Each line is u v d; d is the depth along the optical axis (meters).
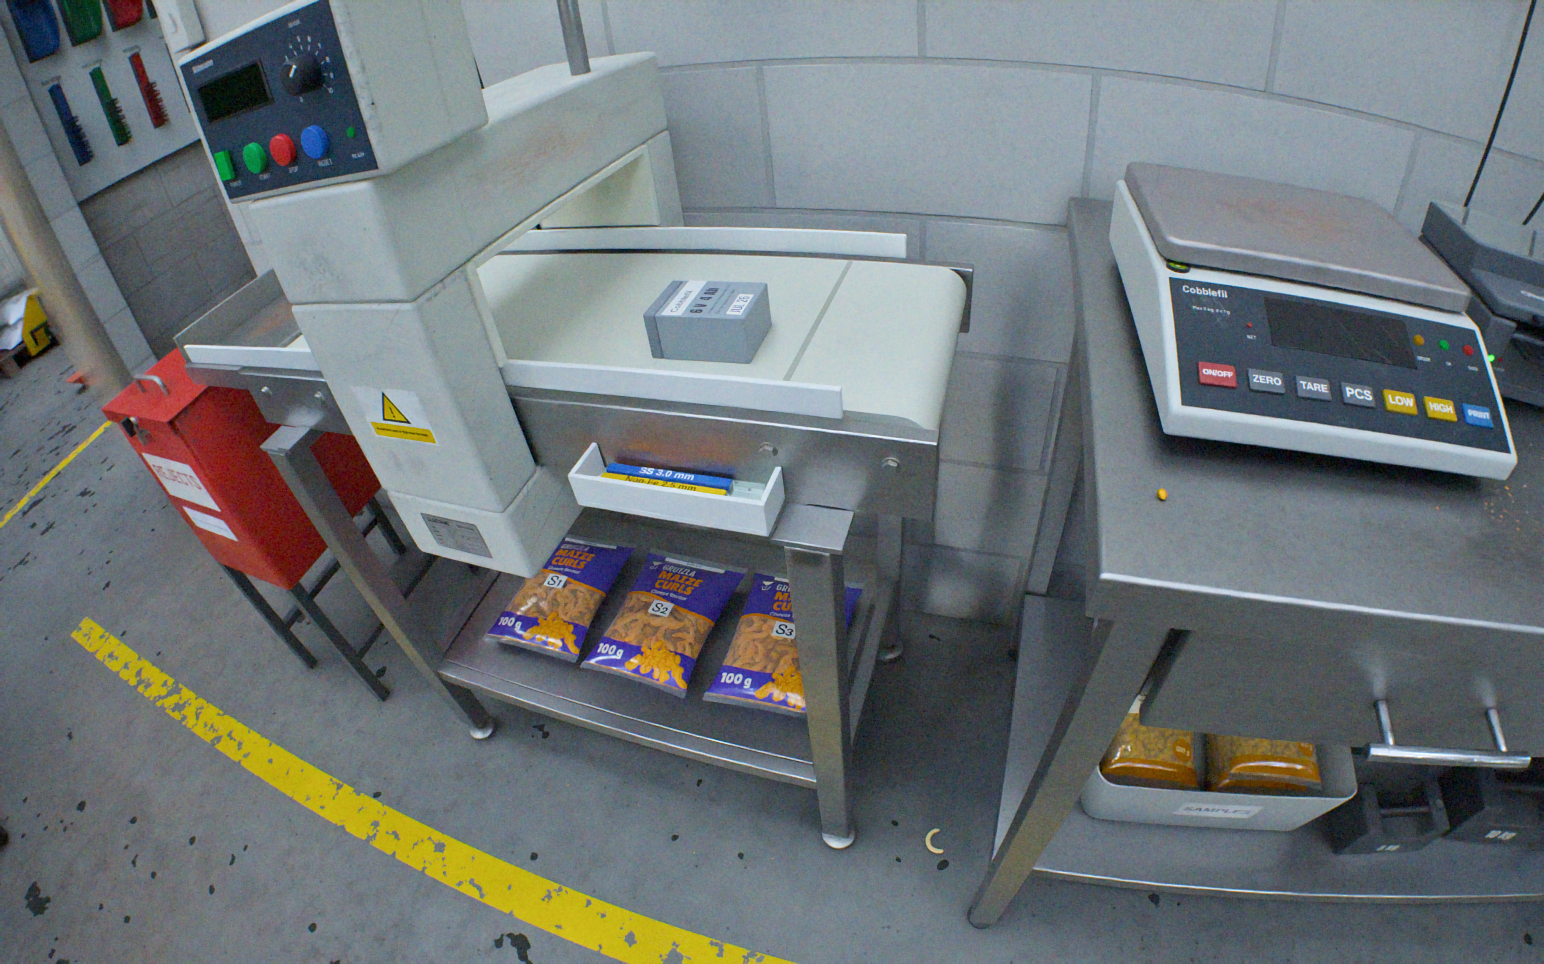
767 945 0.924
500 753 1.194
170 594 1.547
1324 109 0.600
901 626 1.284
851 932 0.930
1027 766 0.912
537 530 0.680
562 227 0.867
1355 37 0.535
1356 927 0.788
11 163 1.282
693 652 1.033
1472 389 0.353
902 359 0.602
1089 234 0.674
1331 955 0.768
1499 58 0.472
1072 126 0.720
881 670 1.286
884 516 1.058
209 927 0.891
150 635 1.433
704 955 0.915
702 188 0.910
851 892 0.979
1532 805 0.638
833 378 0.588
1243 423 0.379
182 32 0.851
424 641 1.038
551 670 1.058
